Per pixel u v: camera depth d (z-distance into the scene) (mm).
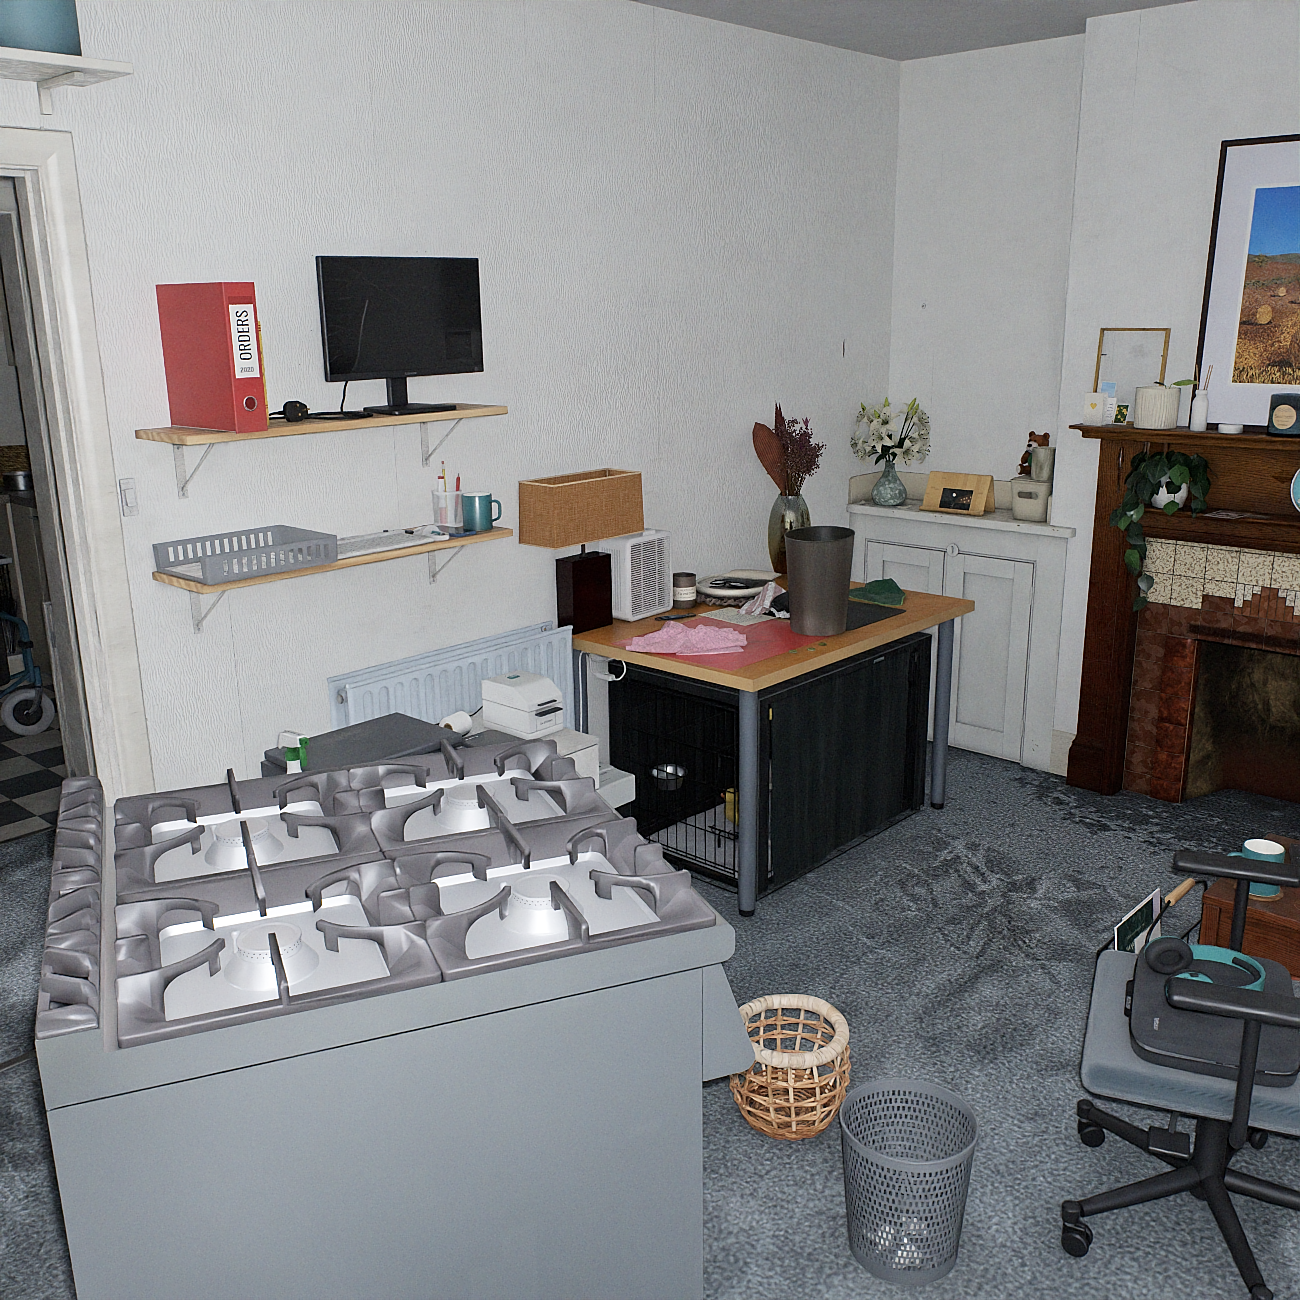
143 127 2802
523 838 2004
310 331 3192
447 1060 1626
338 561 3090
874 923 3626
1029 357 4729
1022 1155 2641
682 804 4374
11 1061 3017
